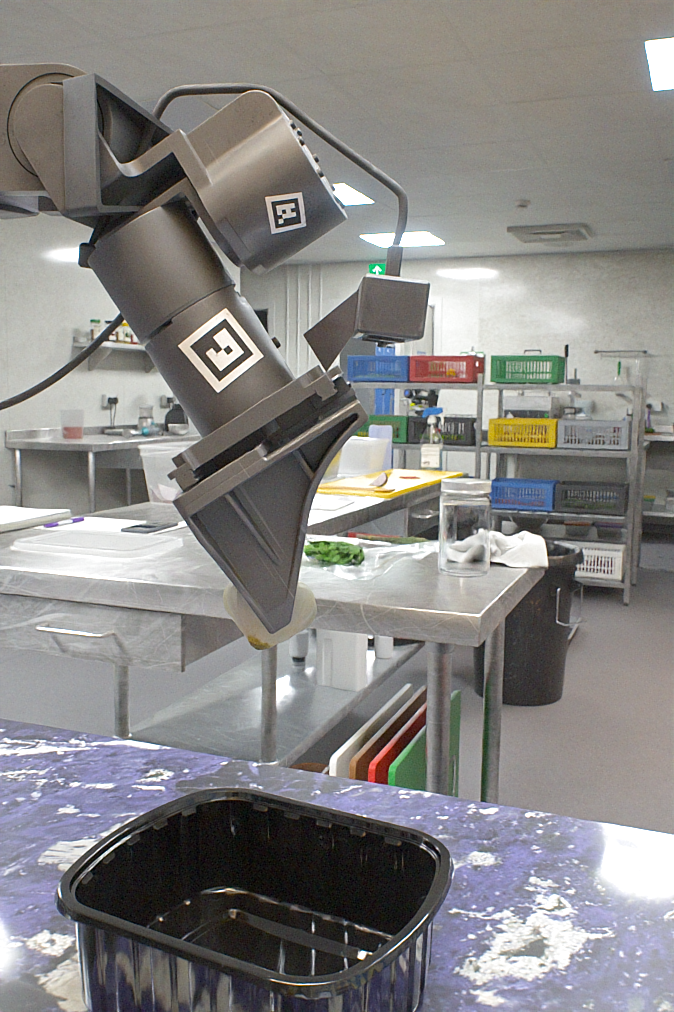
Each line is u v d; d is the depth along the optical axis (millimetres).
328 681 2926
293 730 2549
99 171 419
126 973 448
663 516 8215
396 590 1538
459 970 514
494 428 5615
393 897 533
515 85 3791
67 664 4142
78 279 6242
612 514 5418
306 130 4487
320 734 2578
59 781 753
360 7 3040
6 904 573
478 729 3407
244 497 453
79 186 422
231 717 2644
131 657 1627
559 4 2997
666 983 505
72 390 6250
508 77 3696
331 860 553
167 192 438
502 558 1789
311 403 467
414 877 527
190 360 447
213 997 425
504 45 3357
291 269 9251
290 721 2618
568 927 556
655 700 3754
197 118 4288
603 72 3625
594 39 3289
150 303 442
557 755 3171
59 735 853
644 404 5833
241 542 458
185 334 444
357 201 6121
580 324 8295
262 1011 414
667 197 5901
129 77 3753
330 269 9101
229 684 2939
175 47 3416
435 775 1499
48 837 659
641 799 2835
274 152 422
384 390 10903
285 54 3473
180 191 438
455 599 1477
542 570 1905
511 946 537
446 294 8708
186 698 2801
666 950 535
